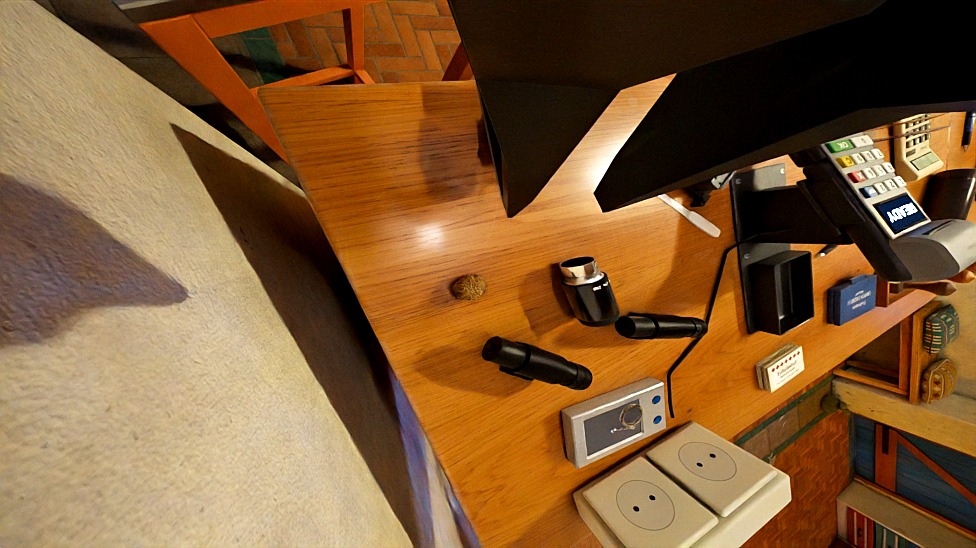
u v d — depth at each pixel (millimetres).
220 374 143
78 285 96
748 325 408
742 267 385
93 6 755
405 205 223
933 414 2156
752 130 58
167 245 147
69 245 99
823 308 488
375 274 221
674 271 343
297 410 201
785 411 2377
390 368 820
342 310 516
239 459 130
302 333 276
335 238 209
